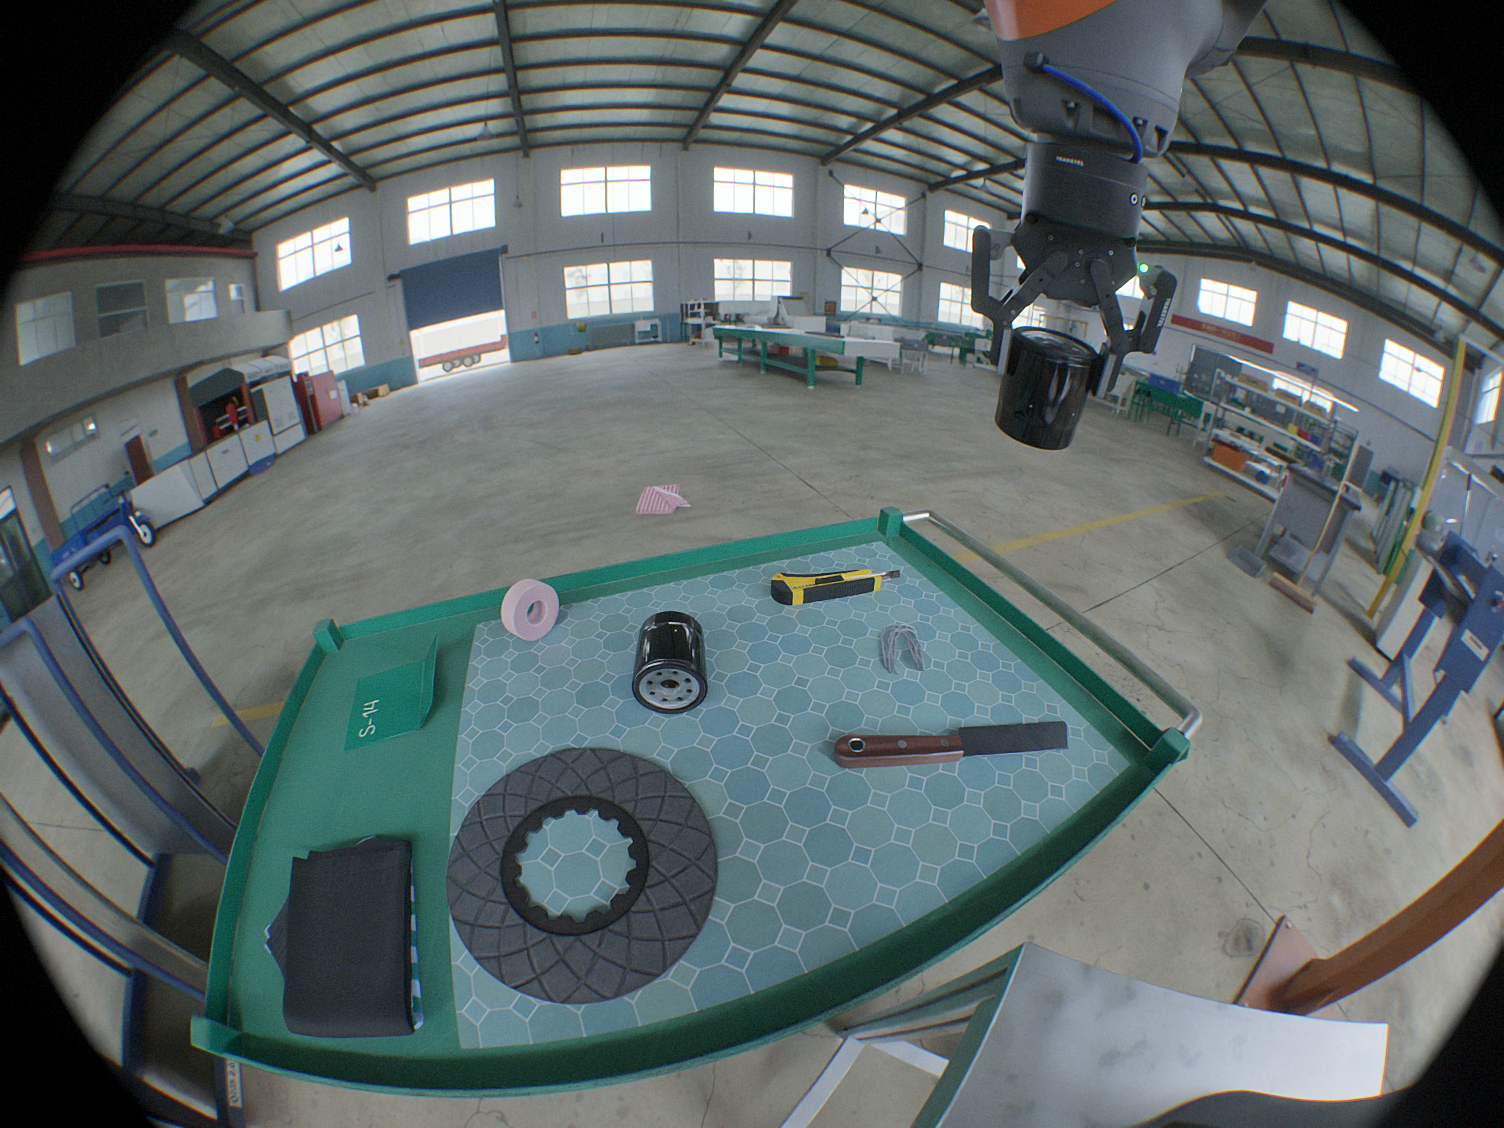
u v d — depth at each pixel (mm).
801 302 12245
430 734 369
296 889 182
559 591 581
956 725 401
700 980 220
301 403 7033
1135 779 327
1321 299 8225
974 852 293
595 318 15191
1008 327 255
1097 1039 145
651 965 222
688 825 314
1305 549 2281
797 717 414
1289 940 469
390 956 174
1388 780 636
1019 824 308
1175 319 16658
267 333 8226
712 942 243
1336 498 1544
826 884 280
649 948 231
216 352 5876
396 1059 126
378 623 486
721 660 478
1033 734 374
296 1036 101
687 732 397
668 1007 203
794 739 393
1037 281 215
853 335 6140
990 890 266
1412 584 1031
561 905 254
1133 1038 136
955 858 290
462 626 513
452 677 437
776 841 310
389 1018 136
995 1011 182
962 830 310
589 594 579
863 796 342
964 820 317
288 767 295
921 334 9115
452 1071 135
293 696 353
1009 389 287
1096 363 244
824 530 699
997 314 248
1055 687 438
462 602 528
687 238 14500
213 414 4799
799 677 458
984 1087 139
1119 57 74
